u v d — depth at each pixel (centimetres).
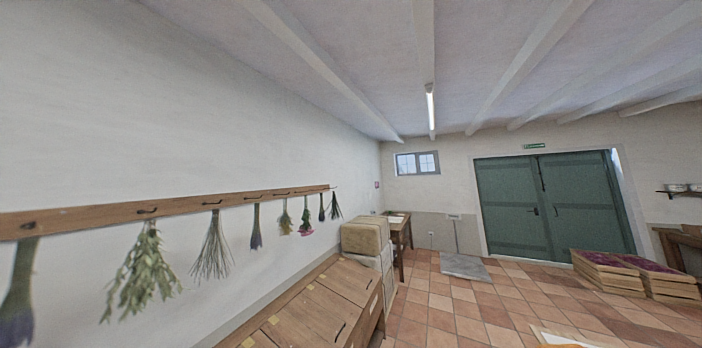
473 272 232.5
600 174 247.1
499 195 295.6
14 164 47.6
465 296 195.6
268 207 116.6
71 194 54.5
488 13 84.2
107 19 64.9
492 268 250.6
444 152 327.3
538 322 158.4
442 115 227.3
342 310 109.3
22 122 49.2
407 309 179.8
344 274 144.1
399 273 227.9
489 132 298.9
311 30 89.9
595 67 129.0
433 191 329.6
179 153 78.9
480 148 302.5
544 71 135.4
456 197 311.8
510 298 189.8
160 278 57.8
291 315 100.5
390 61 116.6
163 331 68.3
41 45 52.9
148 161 70.0
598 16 88.2
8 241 45.8
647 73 144.0
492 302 185.0
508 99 185.1
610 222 239.0
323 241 165.6
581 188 254.1
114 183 62.0
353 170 245.4
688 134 209.8
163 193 72.8
